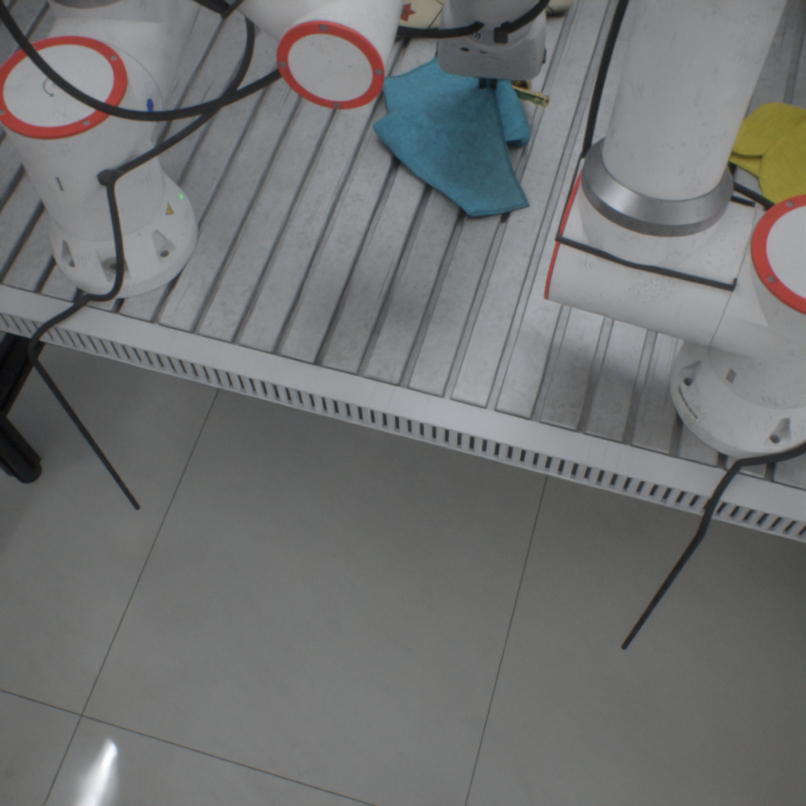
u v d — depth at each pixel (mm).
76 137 832
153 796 1480
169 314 998
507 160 1066
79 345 1027
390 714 1523
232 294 1007
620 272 778
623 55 1137
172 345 986
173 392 1782
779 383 817
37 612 1610
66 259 999
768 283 742
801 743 1487
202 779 1488
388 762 1492
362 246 1043
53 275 1023
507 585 1607
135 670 1563
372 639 1575
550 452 923
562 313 1000
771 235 761
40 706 1543
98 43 872
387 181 1076
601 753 1489
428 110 1063
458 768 1485
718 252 763
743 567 1610
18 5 1201
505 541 1641
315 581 1619
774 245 757
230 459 1721
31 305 1011
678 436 936
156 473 1713
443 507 1670
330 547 1645
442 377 958
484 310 990
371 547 1643
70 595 1621
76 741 1518
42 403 1780
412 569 1624
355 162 1094
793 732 1494
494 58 929
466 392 950
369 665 1557
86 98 714
